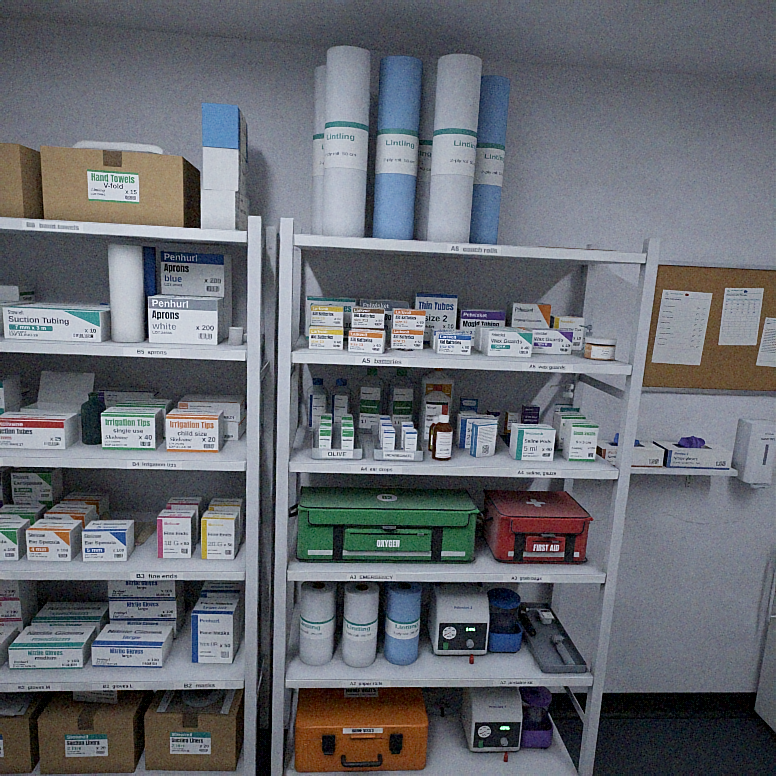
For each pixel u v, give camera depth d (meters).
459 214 1.769
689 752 2.424
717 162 2.199
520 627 2.138
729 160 2.201
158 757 2.027
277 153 2.079
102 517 2.078
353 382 2.251
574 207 2.190
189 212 1.788
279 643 1.899
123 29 1.972
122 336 1.743
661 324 2.288
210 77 2.018
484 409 2.310
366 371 2.247
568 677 2.005
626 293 2.266
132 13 1.846
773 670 2.512
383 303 2.036
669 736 2.503
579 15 1.701
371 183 2.121
